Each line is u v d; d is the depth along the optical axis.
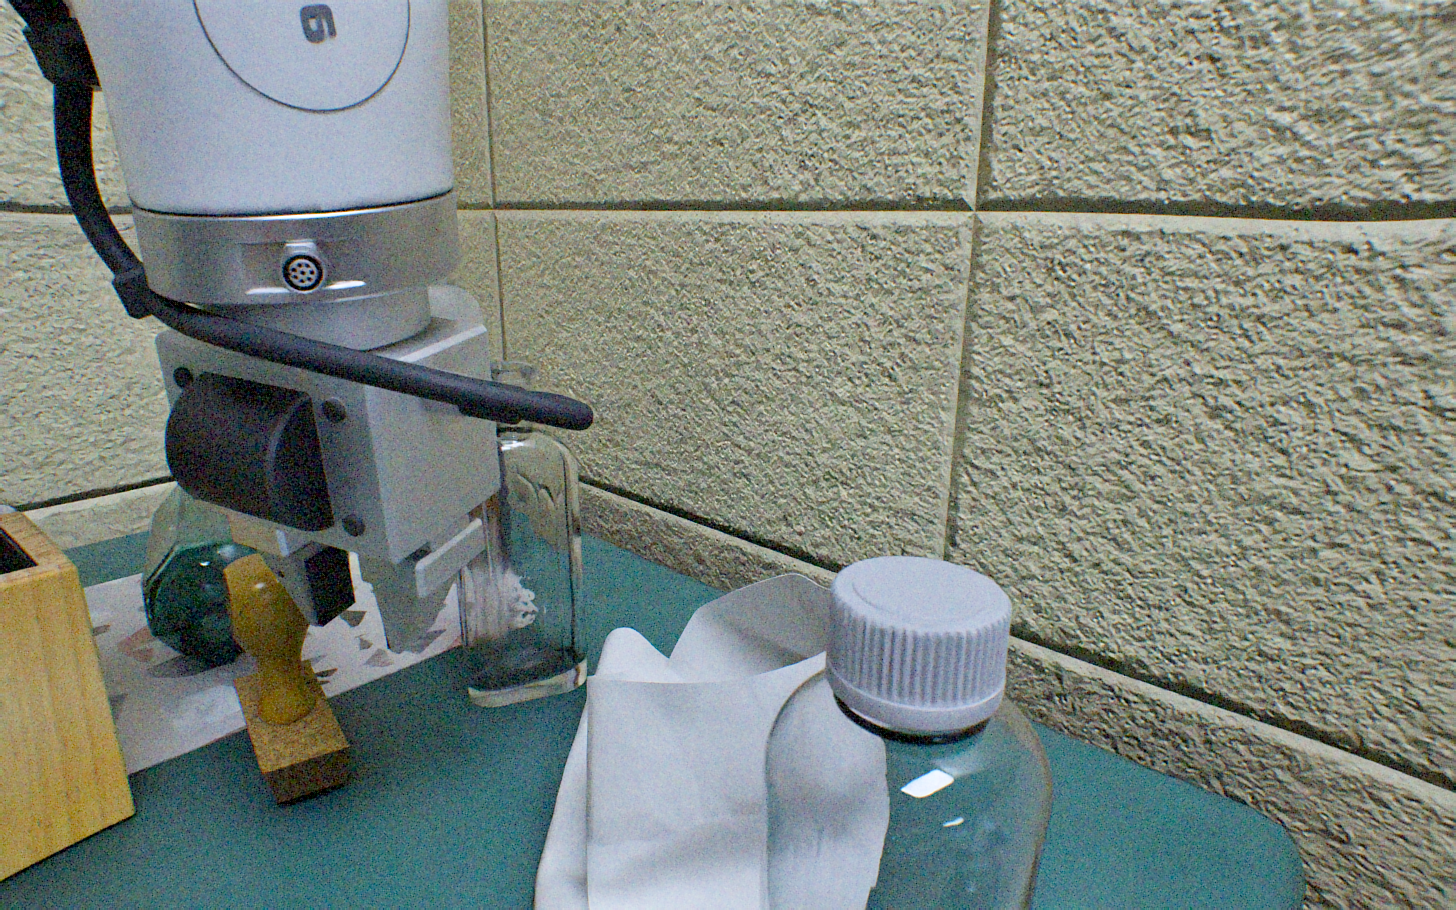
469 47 0.624
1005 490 0.393
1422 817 0.302
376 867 0.270
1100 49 0.325
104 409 0.581
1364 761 0.308
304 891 0.258
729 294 0.490
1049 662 0.394
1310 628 0.312
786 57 0.430
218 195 0.169
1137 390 0.343
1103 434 0.356
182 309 0.186
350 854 0.276
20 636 0.253
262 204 0.171
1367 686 0.303
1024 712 0.409
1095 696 0.381
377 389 0.193
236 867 0.267
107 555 0.514
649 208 0.523
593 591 0.476
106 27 0.157
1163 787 0.311
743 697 0.224
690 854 0.237
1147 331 0.336
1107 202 0.337
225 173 0.167
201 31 0.154
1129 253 0.335
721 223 0.484
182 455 0.200
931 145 0.385
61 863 0.271
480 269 0.673
